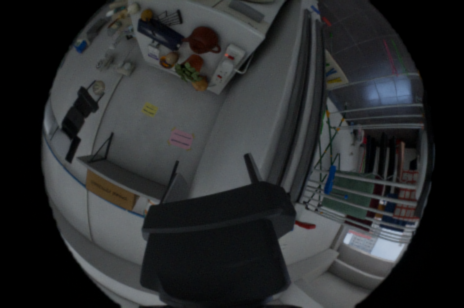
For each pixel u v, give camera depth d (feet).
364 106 4.112
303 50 0.787
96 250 1.249
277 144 0.728
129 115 2.112
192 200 0.257
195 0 0.744
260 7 1.079
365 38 1.528
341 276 3.838
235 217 0.202
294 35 0.869
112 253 1.668
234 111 1.655
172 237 0.191
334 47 2.630
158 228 0.203
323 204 2.395
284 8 1.782
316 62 0.928
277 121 0.726
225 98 2.960
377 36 1.084
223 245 0.168
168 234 0.197
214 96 2.854
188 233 0.196
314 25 1.018
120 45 1.725
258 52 1.912
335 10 1.374
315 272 4.049
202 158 2.535
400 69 1.170
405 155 3.376
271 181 0.663
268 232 0.174
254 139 0.869
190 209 0.236
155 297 1.263
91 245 1.224
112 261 1.411
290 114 0.721
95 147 1.755
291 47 0.848
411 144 2.915
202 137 2.786
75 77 1.132
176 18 0.911
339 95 4.581
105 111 1.835
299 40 0.843
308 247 4.851
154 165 2.384
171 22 0.972
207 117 2.813
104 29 1.218
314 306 1.592
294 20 0.996
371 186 1.535
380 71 2.074
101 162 1.630
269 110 0.828
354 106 4.573
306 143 0.810
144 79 2.180
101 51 1.458
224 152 1.360
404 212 0.591
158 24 0.941
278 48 1.113
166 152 2.486
